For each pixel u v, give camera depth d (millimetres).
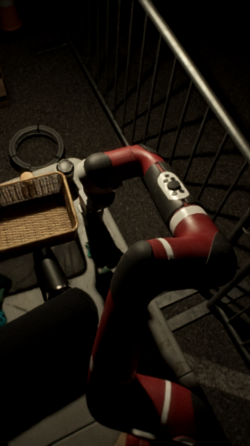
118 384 902
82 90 2766
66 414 1287
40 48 2893
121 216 2392
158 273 757
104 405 935
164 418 931
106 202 1181
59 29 2992
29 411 1287
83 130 2633
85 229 1547
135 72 2846
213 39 2999
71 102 2722
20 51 2892
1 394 1305
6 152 2547
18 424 1272
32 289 1446
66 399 1305
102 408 940
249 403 2002
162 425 930
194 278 785
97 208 1224
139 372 1345
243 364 2076
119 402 931
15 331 1236
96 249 1509
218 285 814
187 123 2682
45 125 2639
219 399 2006
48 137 2602
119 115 2691
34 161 2527
